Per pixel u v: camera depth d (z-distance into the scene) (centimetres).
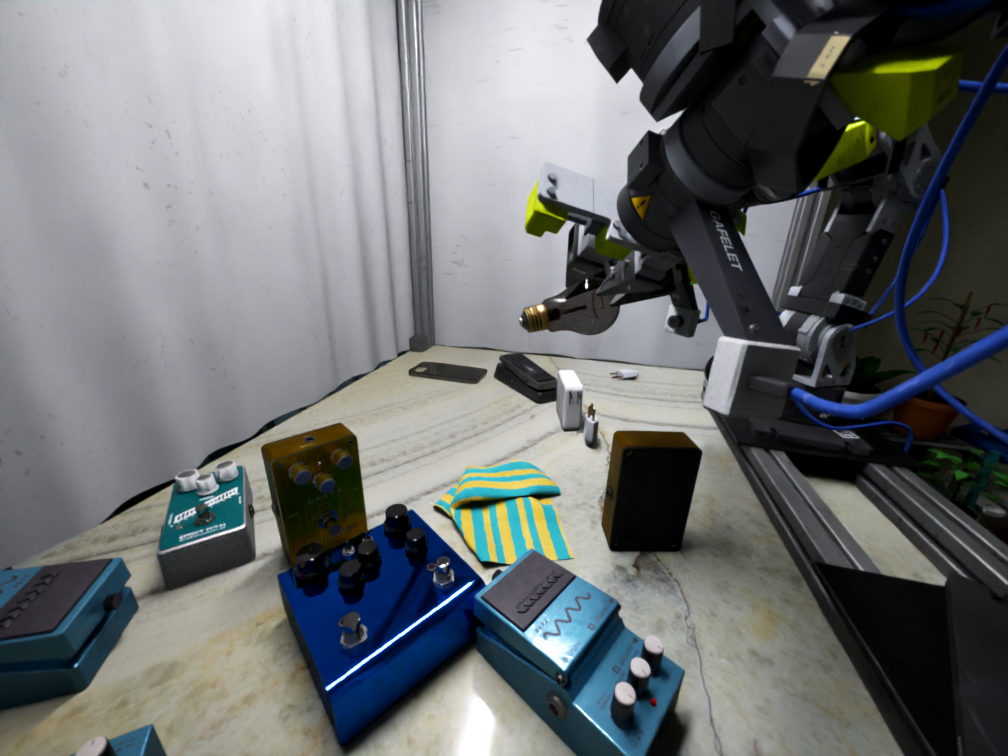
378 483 47.9
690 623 31.4
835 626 30.7
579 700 22.4
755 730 24.6
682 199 21.7
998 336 11.2
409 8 79.8
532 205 25.4
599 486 48.4
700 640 30.1
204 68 47.3
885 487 44.7
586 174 85.8
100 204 37.8
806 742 24.1
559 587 27.6
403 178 90.6
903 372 139.0
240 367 55.1
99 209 37.8
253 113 53.0
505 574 29.2
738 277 19.3
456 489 45.4
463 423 63.6
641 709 22.1
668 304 89.9
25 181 33.6
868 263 47.4
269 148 55.6
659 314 91.0
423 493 46.3
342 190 72.3
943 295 139.0
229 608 31.7
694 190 20.9
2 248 32.1
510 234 94.3
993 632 25.4
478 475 45.4
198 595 32.7
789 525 40.2
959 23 16.4
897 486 43.1
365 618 26.0
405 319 99.8
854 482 49.9
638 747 20.4
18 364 33.4
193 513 36.3
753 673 27.9
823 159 19.6
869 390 145.8
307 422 62.6
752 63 15.6
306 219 64.1
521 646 24.6
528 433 61.0
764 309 18.7
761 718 25.3
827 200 72.6
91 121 36.6
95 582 27.7
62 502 37.3
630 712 20.8
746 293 18.9
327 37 64.6
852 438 50.3
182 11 44.2
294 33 58.9
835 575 30.6
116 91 38.9
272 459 31.5
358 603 27.0
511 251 95.5
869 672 26.8
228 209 52.2
